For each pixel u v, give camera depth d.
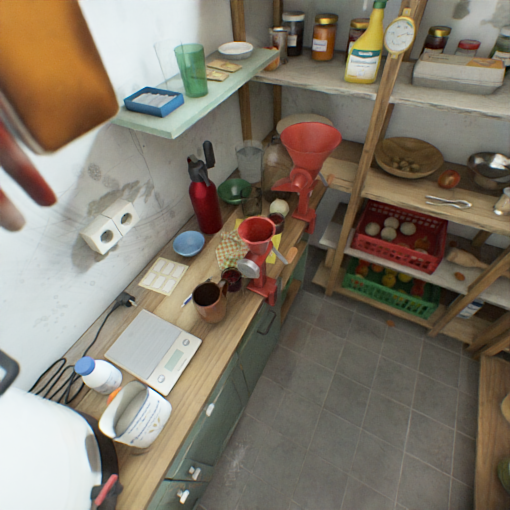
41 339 0.738
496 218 1.070
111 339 0.832
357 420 1.431
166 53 0.788
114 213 0.768
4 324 0.642
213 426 1.017
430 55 0.925
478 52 1.012
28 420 0.441
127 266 0.927
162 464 0.640
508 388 1.404
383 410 1.454
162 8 0.731
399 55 0.827
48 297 0.716
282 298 1.647
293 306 1.846
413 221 1.614
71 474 0.483
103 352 0.809
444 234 1.396
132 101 0.677
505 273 1.336
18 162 0.353
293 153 0.853
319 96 1.373
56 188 0.645
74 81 0.372
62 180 0.651
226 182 1.189
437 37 0.974
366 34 0.882
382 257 1.459
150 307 0.894
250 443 1.389
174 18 0.773
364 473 1.299
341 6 1.099
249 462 1.342
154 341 0.801
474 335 1.577
